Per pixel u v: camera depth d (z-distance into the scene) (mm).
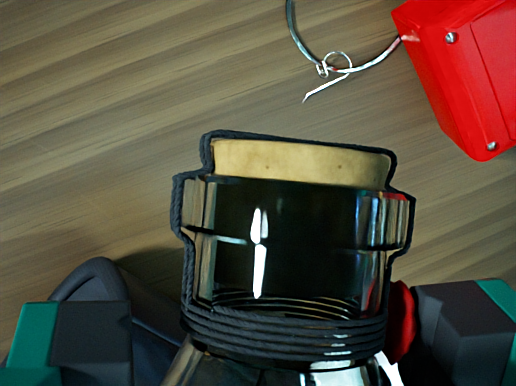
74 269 242
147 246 260
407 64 248
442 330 84
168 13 217
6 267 249
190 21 220
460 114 230
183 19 219
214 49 227
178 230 83
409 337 88
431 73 226
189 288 84
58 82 219
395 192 90
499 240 304
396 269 297
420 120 261
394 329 92
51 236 247
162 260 264
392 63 246
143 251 260
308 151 77
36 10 205
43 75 217
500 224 299
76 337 74
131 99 229
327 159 78
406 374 96
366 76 246
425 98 257
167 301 233
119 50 219
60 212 243
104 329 77
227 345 78
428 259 299
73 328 76
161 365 209
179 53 225
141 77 226
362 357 80
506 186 289
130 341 82
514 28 210
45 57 214
